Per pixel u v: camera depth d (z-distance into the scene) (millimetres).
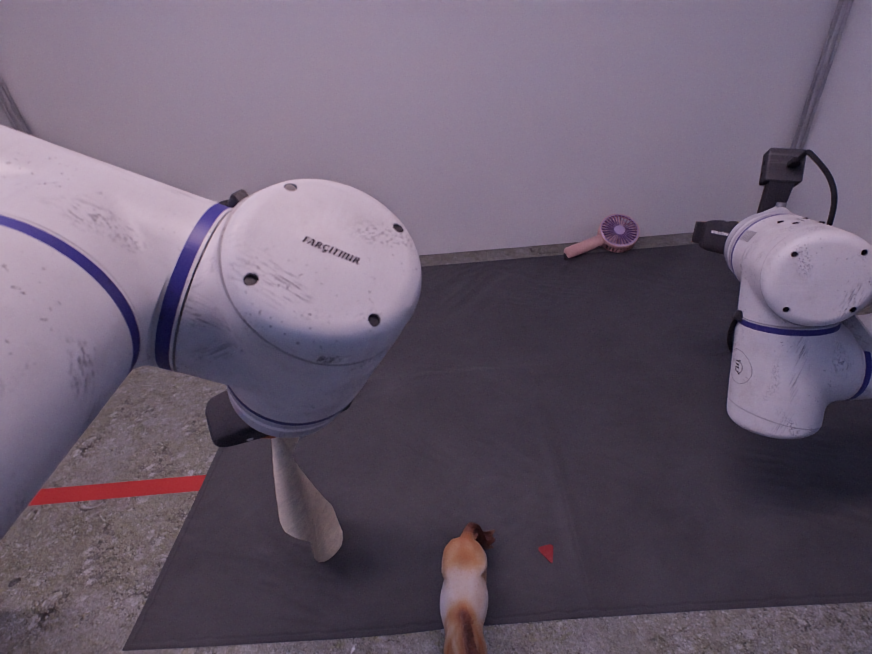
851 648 540
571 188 1299
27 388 168
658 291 1149
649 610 585
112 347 210
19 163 230
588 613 586
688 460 756
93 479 817
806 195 1241
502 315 1117
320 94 1151
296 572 657
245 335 231
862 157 1069
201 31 1073
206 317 244
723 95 1180
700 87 1168
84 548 713
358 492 754
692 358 947
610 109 1190
